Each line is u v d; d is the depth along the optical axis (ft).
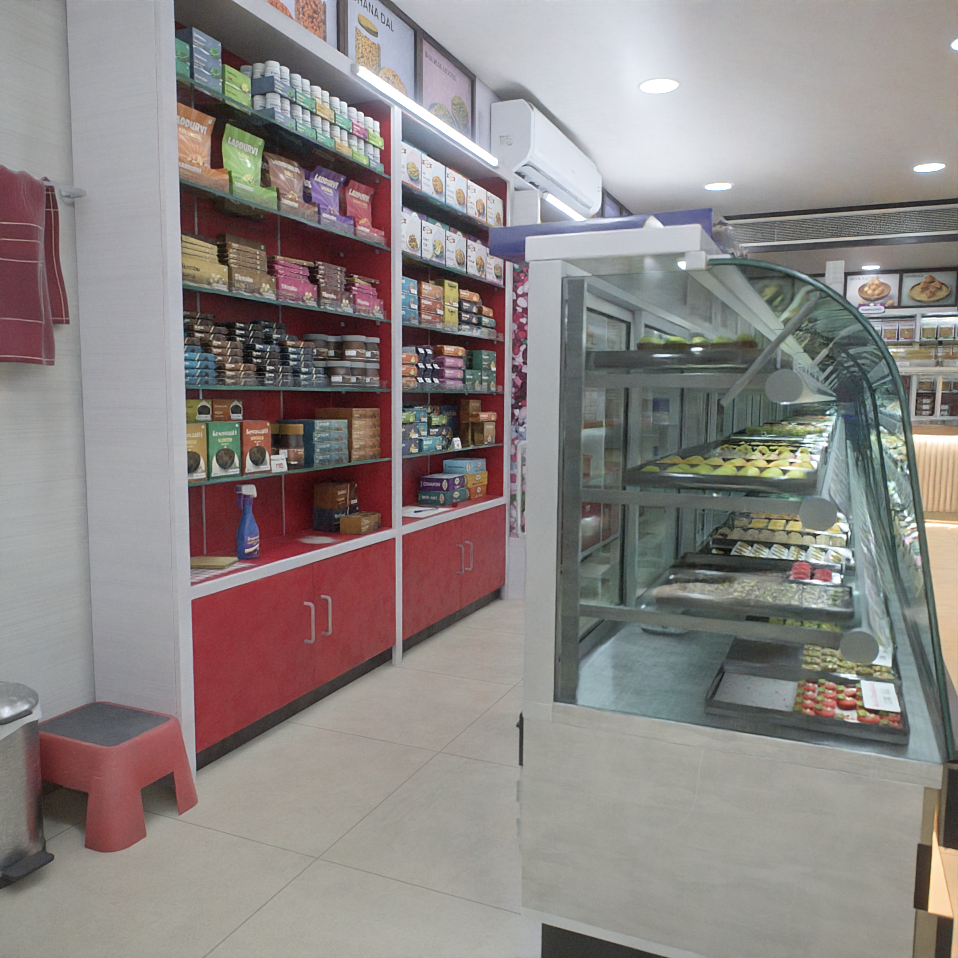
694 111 15.299
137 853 5.999
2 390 6.324
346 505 9.945
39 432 6.634
